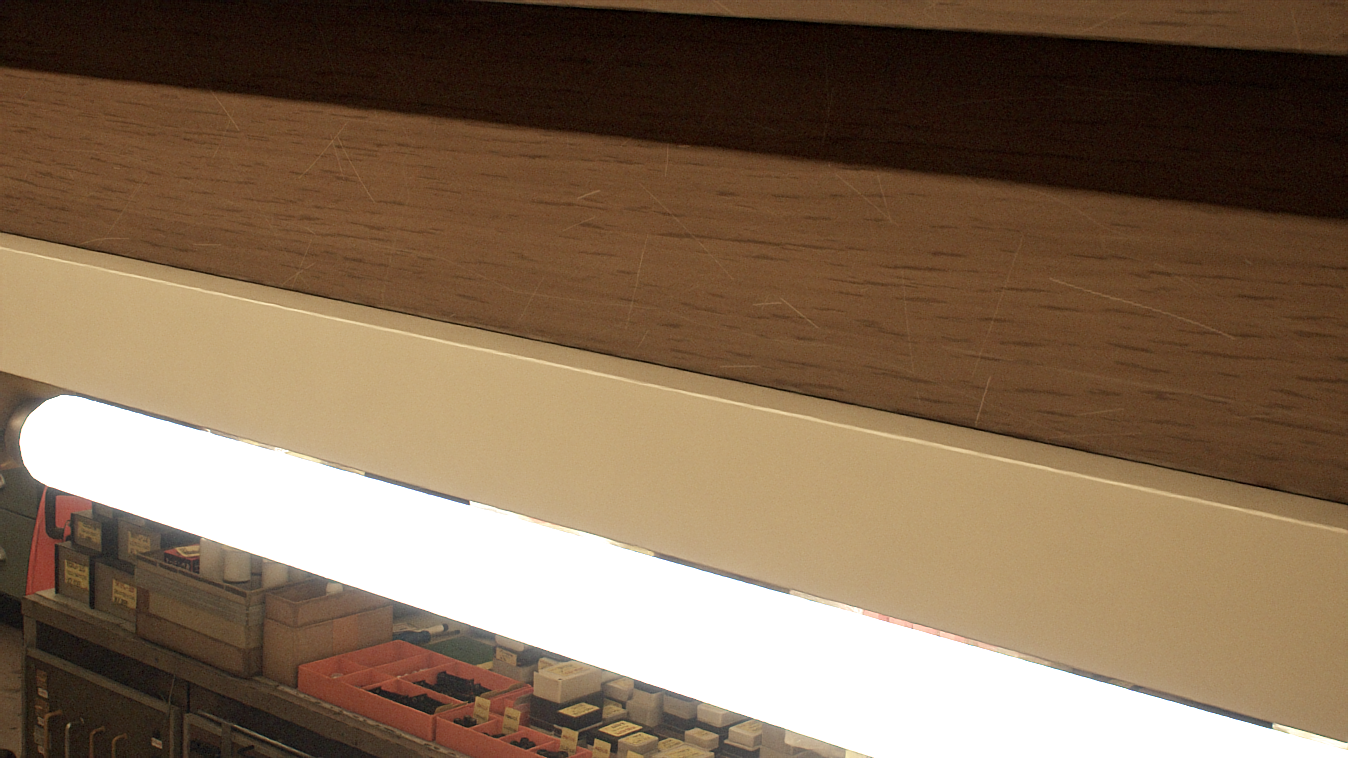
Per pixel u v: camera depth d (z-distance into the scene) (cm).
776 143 52.6
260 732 337.1
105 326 69.2
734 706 55.9
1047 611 47.3
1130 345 46.8
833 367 52.2
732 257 53.9
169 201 68.9
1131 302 46.7
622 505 55.4
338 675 336.7
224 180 66.9
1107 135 46.7
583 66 56.5
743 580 357.1
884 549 50.0
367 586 65.1
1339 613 42.6
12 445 76.9
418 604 63.9
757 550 52.7
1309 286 44.0
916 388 50.6
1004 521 47.4
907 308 50.6
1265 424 44.9
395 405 60.4
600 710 311.0
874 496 49.7
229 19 66.0
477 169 59.5
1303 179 43.9
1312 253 43.9
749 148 53.2
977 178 48.9
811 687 53.6
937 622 49.5
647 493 54.7
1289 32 38.8
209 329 65.4
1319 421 44.1
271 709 333.3
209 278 67.3
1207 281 45.5
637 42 55.2
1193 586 44.6
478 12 58.9
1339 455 43.9
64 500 459.2
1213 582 44.3
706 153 54.1
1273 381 44.7
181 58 67.7
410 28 60.7
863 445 49.5
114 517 372.0
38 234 73.9
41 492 577.8
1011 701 50.3
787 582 52.3
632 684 323.2
